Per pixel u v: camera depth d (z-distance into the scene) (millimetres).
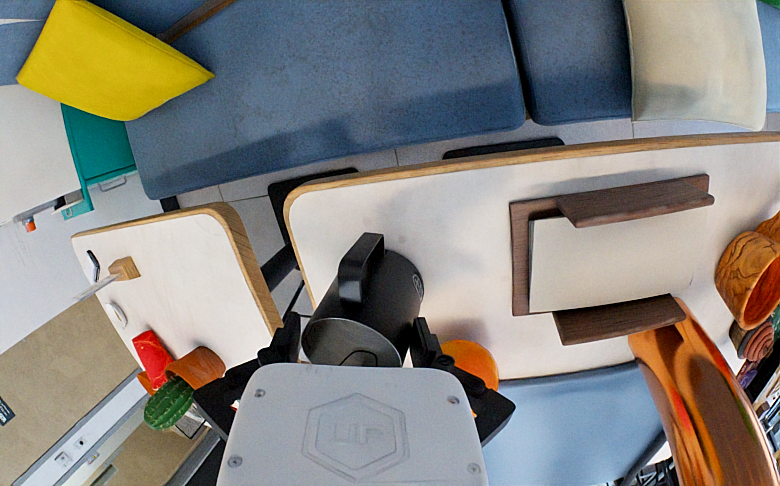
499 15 369
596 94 354
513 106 411
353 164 1030
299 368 125
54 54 308
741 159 109
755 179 104
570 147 185
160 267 389
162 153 693
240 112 572
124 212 1126
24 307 636
